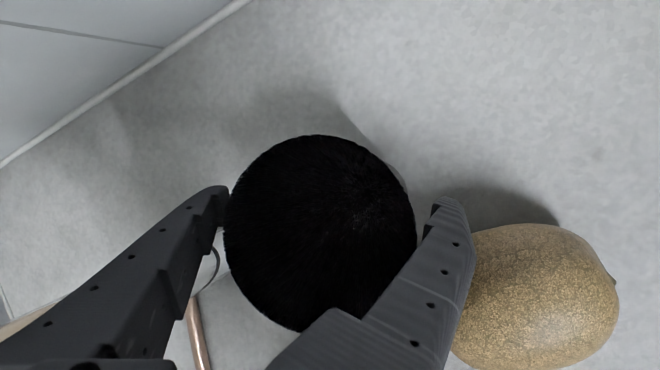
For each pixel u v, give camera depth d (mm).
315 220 99
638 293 133
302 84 166
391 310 77
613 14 124
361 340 59
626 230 131
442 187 151
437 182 152
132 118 204
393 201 105
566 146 134
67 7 132
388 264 97
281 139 174
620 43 124
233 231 108
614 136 129
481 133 143
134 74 196
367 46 154
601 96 128
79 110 213
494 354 107
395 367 56
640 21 121
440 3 142
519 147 139
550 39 131
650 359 135
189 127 191
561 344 101
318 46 161
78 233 233
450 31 142
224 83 180
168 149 198
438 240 95
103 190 220
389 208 102
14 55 147
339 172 103
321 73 162
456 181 149
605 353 140
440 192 152
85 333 73
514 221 144
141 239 97
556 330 100
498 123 141
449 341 75
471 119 144
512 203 143
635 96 125
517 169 141
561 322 100
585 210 135
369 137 159
